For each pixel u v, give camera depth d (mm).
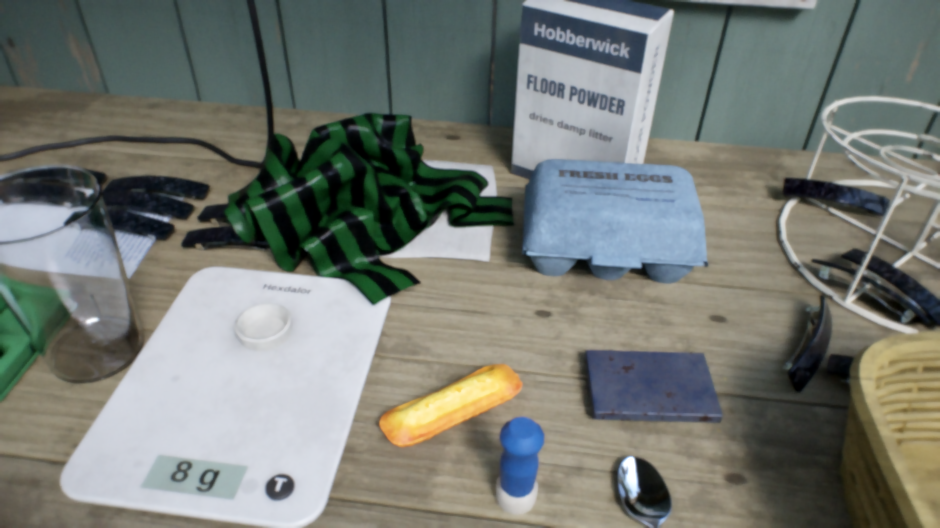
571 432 498
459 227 675
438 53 783
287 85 834
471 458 480
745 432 500
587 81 641
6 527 437
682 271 598
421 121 832
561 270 613
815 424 507
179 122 821
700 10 717
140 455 457
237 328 526
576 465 477
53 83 875
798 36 721
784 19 712
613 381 517
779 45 729
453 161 766
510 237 666
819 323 552
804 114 772
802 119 776
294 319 553
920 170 768
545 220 579
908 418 471
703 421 500
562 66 646
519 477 424
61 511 445
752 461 482
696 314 591
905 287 591
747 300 605
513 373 520
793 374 522
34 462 472
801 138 791
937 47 710
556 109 675
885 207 692
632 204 584
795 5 686
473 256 642
